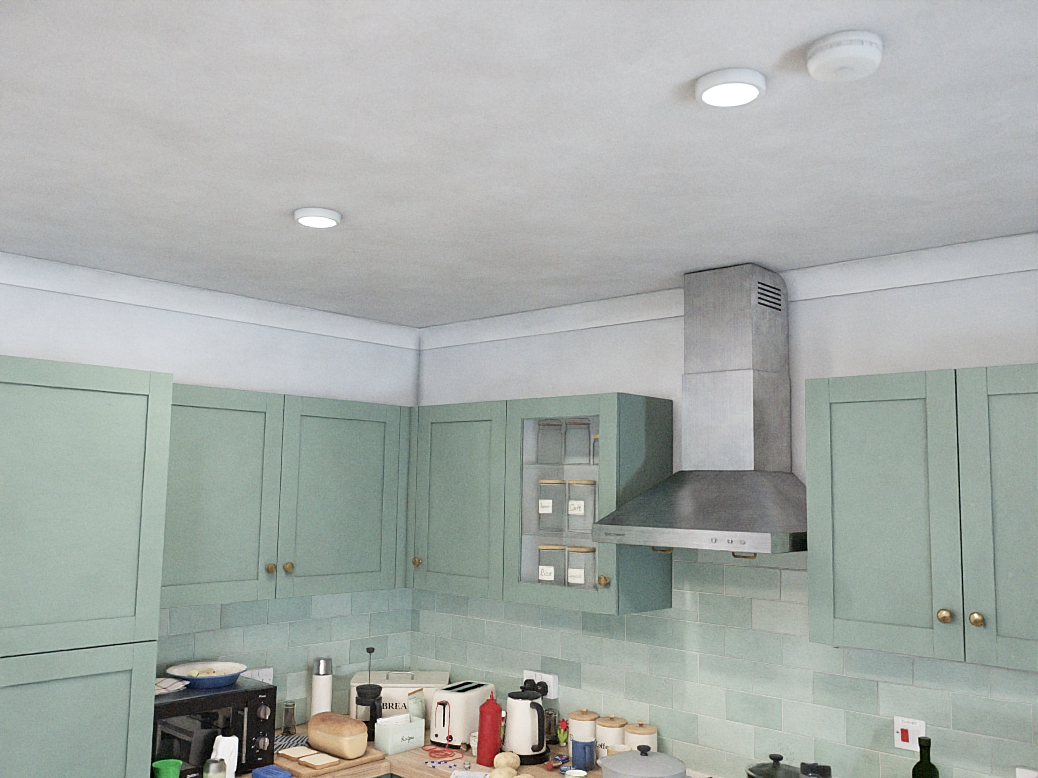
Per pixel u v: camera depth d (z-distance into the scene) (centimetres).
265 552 319.1
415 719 339.6
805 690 283.1
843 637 243.9
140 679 259.3
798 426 293.0
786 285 297.9
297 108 172.8
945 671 256.4
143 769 258.4
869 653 270.9
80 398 252.6
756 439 276.5
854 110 169.0
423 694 353.9
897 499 238.4
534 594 317.9
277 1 134.5
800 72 154.2
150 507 264.4
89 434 253.8
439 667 392.9
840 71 144.3
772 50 146.7
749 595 298.5
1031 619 215.1
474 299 346.0
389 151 194.2
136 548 261.5
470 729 335.5
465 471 347.5
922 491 234.3
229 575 309.5
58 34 145.7
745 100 160.7
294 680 362.2
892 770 263.6
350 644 382.8
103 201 232.7
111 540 256.5
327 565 338.6
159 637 323.3
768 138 183.2
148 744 259.9
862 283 282.1
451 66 154.3
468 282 317.4
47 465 245.3
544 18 138.0
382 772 314.3
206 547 304.1
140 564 261.3
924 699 259.4
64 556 247.1
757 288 283.6
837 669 276.9
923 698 259.7
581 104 168.6
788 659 287.7
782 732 286.9
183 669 315.2
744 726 295.6
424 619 401.9
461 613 386.8
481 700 342.5
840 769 273.7
